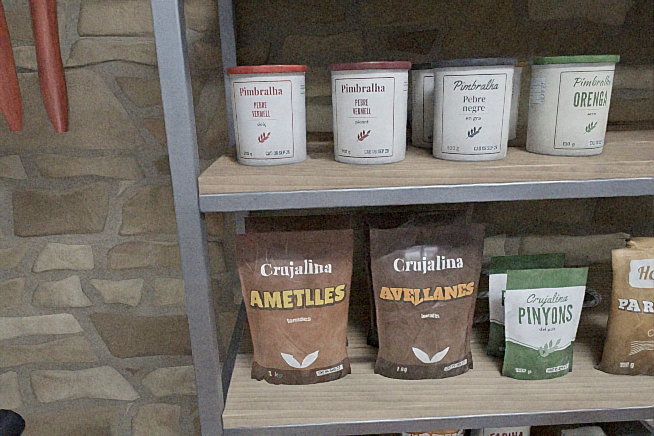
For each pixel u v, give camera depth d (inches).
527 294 27.88
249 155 25.48
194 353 25.53
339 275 28.08
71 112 41.20
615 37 41.36
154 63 40.29
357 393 28.27
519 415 27.48
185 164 22.78
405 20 40.18
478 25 40.75
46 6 29.47
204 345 25.42
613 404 27.55
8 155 42.35
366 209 44.94
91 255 45.07
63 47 40.12
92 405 49.55
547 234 46.07
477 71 23.50
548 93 25.29
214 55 40.26
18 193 42.95
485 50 41.25
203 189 23.24
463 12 40.11
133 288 45.75
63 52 40.22
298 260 27.70
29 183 43.09
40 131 41.49
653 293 27.37
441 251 27.90
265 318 28.08
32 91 40.61
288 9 39.71
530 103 26.75
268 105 24.46
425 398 27.65
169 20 21.04
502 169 23.53
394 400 27.56
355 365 31.05
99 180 43.26
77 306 46.12
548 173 23.68
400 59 41.40
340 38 40.39
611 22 40.86
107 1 38.90
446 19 40.33
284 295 27.73
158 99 41.10
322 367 28.79
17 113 31.27
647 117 43.17
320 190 23.49
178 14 21.03
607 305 37.95
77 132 41.64
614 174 23.82
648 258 27.44
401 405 27.12
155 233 44.58
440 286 27.93
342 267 28.02
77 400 49.32
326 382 29.40
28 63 39.99
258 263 27.62
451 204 44.77
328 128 42.25
